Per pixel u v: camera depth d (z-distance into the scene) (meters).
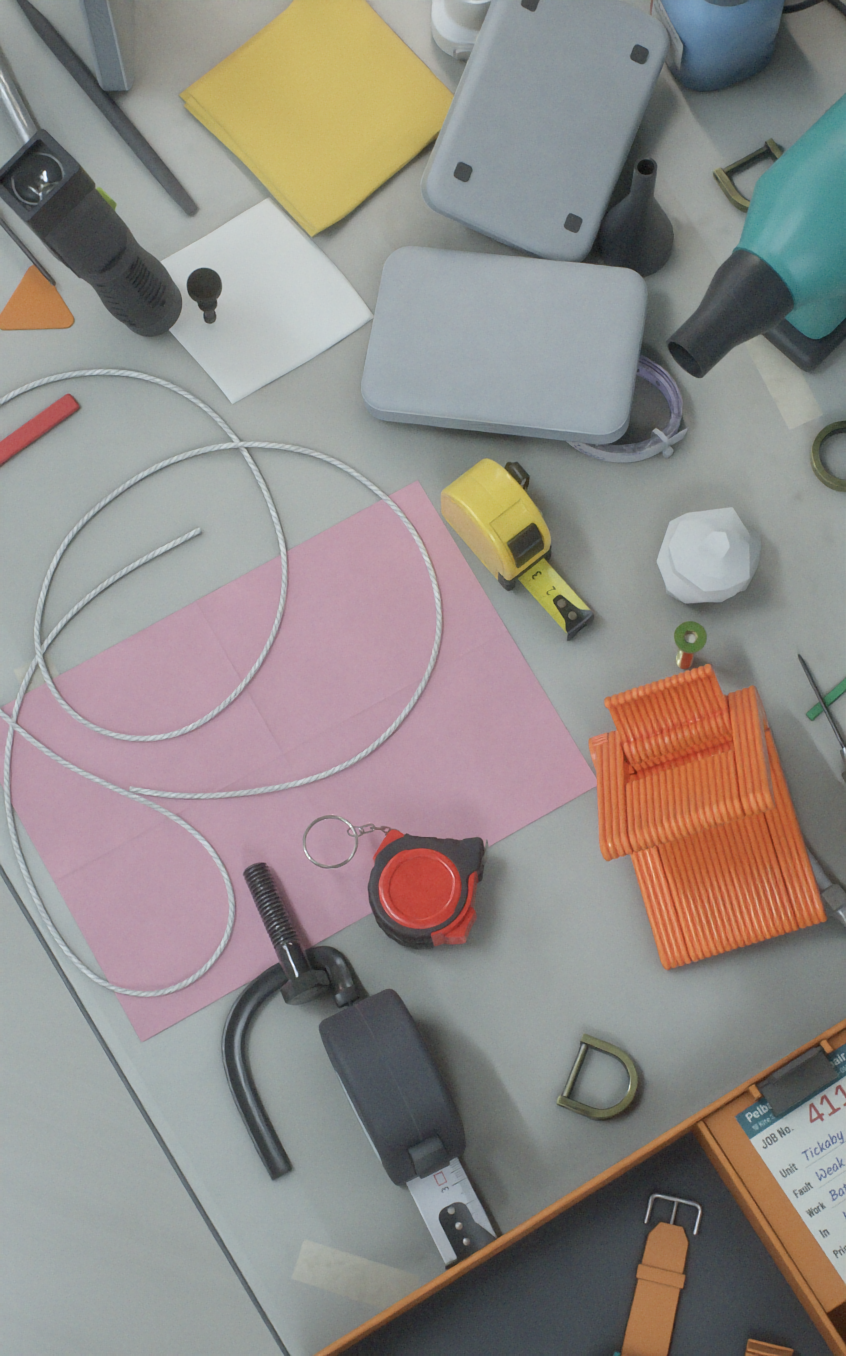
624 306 1.445
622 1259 1.353
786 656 1.430
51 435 1.462
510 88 1.452
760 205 1.334
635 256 1.462
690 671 1.369
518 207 1.458
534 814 1.411
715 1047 1.382
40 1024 2.175
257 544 1.447
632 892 1.401
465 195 1.450
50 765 1.419
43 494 1.454
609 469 1.455
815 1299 1.320
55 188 1.303
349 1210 1.364
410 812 1.411
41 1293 2.125
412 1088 1.311
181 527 1.449
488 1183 1.367
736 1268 1.352
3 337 1.476
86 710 1.426
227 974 1.392
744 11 1.443
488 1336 1.345
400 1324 1.347
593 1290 1.350
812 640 1.432
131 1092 1.379
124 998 1.390
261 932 1.397
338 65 1.502
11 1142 2.153
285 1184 1.367
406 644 1.433
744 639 1.432
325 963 1.389
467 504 1.399
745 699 1.381
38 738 1.422
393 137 1.493
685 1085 1.377
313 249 1.485
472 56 1.456
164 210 1.492
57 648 1.434
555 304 1.449
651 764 1.397
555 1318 1.347
